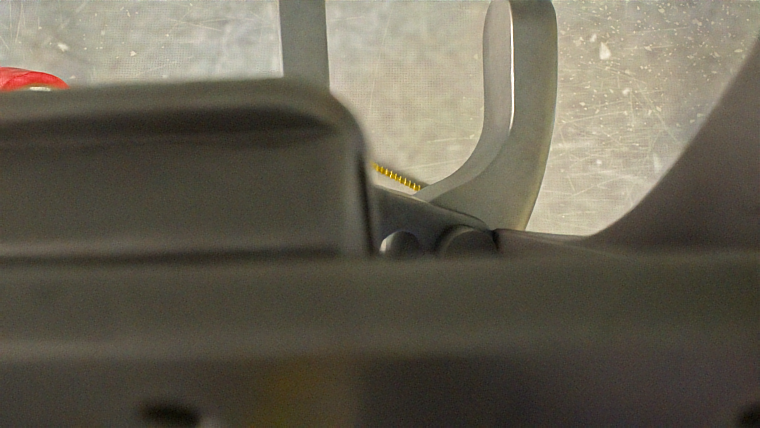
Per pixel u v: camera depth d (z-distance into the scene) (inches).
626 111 14.60
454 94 14.82
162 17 15.52
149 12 15.56
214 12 15.51
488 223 5.78
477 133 14.57
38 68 15.28
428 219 5.38
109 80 15.15
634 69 14.85
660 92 14.69
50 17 15.60
